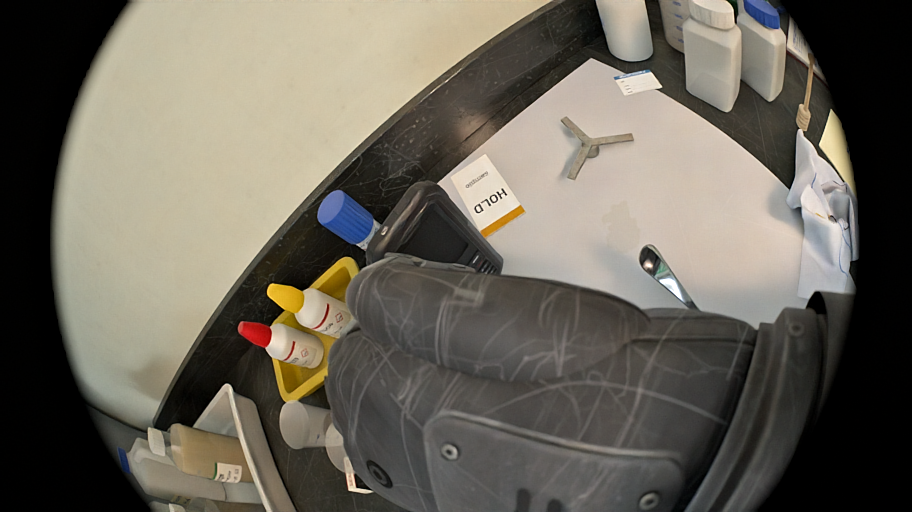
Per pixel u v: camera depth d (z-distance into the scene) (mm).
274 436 331
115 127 164
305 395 323
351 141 339
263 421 349
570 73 364
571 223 284
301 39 241
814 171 137
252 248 351
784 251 171
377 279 62
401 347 57
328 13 236
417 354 56
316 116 300
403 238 194
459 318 52
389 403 53
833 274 120
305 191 347
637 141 285
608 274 250
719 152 236
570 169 307
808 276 143
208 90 218
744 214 205
